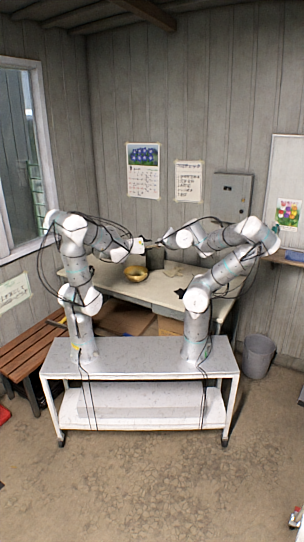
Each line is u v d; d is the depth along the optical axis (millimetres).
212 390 1833
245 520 1295
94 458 1644
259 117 1718
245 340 2232
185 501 1408
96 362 1517
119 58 2013
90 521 1319
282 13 1422
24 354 1875
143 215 2430
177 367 1471
